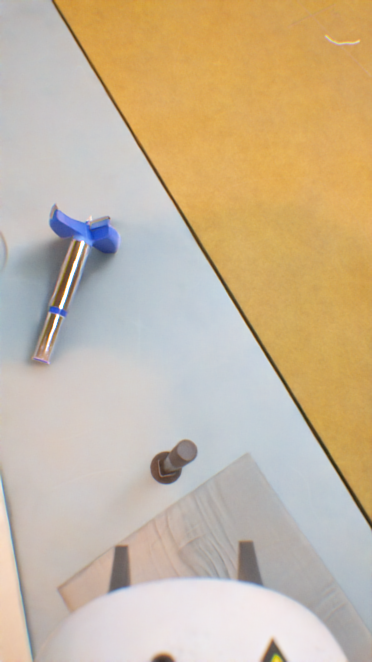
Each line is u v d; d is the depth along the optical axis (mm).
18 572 234
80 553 240
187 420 269
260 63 366
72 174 313
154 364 277
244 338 290
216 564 246
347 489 273
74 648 98
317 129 352
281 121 350
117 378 272
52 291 284
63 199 306
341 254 319
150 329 284
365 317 305
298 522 259
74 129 324
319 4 395
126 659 91
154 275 296
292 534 255
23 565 235
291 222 322
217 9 379
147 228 307
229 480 260
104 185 313
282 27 381
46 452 254
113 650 93
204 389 276
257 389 280
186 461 175
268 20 382
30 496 246
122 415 265
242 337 290
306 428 276
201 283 299
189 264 302
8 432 255
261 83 360
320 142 348
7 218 296
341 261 317
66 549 240
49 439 256
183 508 253
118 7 366
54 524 243
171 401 271
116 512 249
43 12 355
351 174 342
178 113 340
